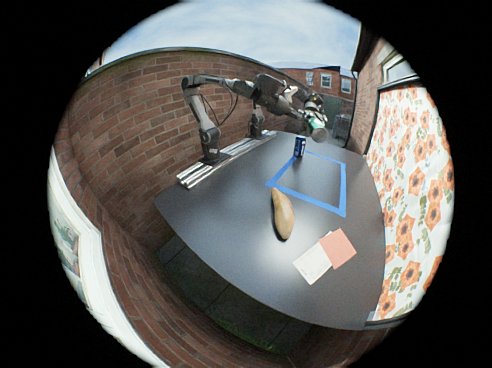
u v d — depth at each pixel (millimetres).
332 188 472
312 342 283
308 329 465
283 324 550
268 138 893
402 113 171
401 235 167
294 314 167
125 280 257
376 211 349
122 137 490
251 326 557
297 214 384
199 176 510
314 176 539
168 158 898
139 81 374
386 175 370
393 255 166
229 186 502
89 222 231
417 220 108
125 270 319
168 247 1088
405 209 183
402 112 169
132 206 718
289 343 386
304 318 154
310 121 437
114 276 202
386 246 226
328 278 220
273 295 210
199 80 340
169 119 753
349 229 317
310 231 333
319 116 456
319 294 193
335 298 173
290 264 266
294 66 8679
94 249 186
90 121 198
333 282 208
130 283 275
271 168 594
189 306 577
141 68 311
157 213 959
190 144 1028
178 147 937
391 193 300
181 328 262
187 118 883
